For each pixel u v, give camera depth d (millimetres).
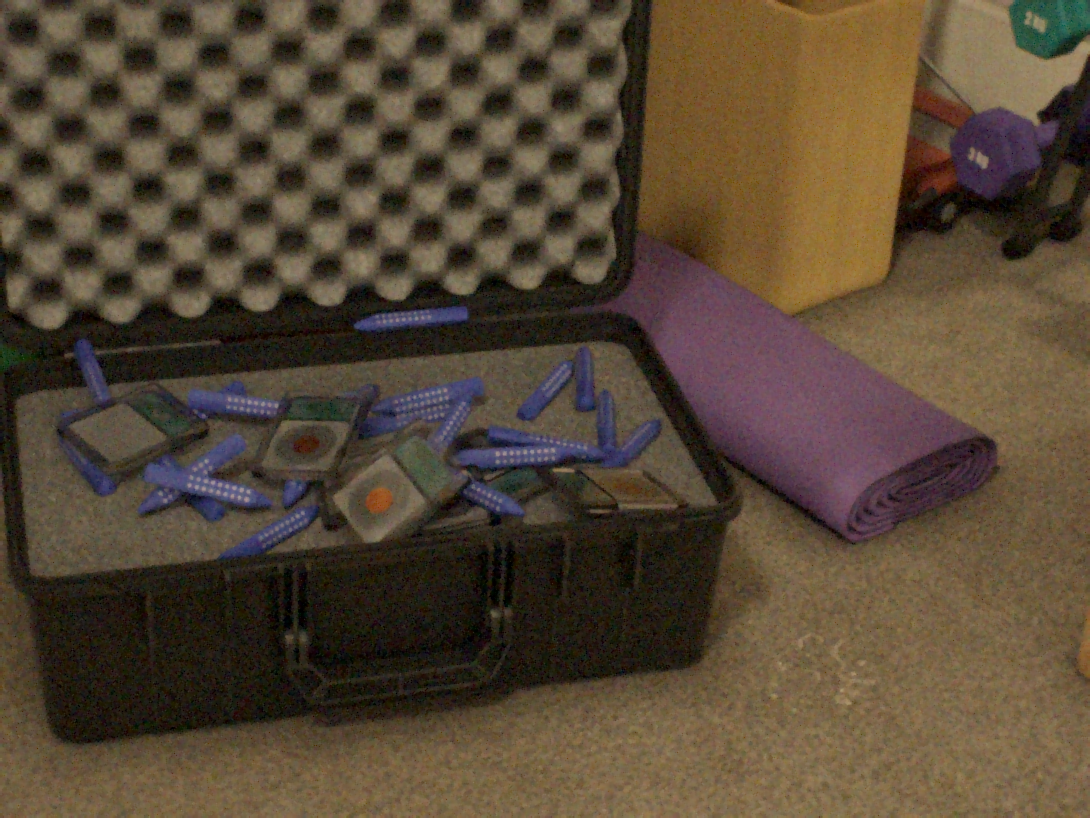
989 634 1605
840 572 1667
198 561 1384
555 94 1627
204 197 1592
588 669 1524
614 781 1444
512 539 1429
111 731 1447
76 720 1434
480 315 1685
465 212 1655
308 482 1494
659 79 2059
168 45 1525
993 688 1549
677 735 1489
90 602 1382
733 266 2050
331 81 1580
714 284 1941
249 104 1565
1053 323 2036
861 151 1985
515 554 1425
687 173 2066
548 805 1421
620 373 1661
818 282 2029
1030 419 1880
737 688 1537
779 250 1988
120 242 1592
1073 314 2053
